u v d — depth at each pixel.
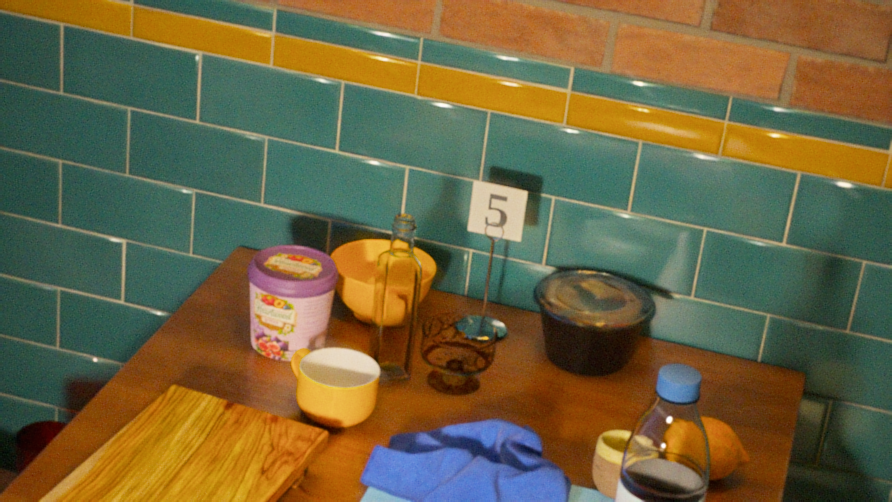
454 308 2.417
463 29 2.307
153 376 2.172
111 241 2.584
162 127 2.484
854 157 2.233
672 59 2.245
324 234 2.484
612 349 2.261
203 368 2.202
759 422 2.229
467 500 1.965
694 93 2.255
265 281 2.193
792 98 2.225
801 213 2.281
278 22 2.371
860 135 2.221
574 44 2.274
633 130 2.297
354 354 2.149
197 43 2.417
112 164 2.529
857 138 2.224
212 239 2.535
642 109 2.282
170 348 2.238
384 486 1.991
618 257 2.374
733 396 2.281
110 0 2.429
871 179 2.239
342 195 2.450
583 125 2.312
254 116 2.438
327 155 2.431
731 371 2.340
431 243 2.444
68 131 2.527
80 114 2.511
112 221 2.568
